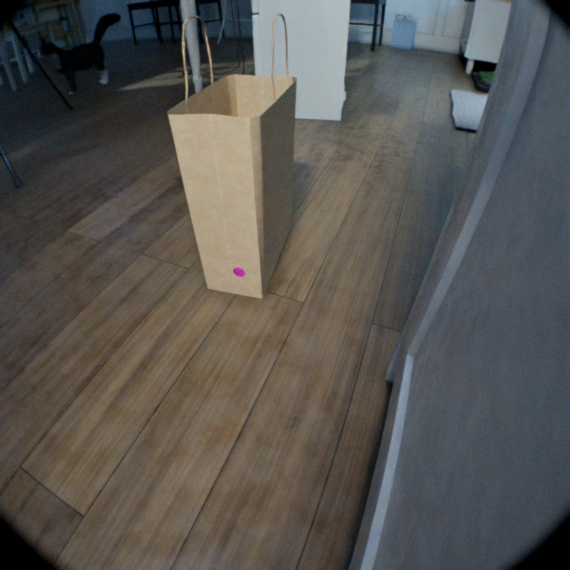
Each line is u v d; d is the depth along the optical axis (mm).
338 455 403
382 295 605
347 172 971
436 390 197
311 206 833
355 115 1367
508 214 150
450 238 255
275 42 1149
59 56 1682
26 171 1040
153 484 376
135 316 572
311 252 698
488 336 136
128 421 434
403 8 2843
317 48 1144
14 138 1314
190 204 494
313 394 465
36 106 1707
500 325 126
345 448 409
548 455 69
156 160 1052
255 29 1126
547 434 73
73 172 1011
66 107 1623
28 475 371
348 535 337
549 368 82
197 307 587
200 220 512
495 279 147
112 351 518
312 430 427
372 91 1675
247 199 465
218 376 487
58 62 1697
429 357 247
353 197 864
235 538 336
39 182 971
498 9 1801
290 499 366
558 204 100
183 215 808
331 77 1207
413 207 827
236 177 448
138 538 331
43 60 3400
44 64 3097
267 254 574
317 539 335
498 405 107
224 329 551
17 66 3386
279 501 365
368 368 495
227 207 487
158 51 2983
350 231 753
